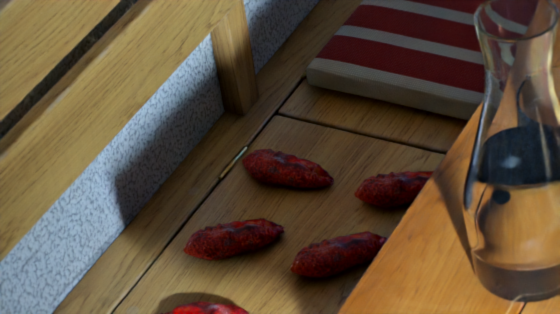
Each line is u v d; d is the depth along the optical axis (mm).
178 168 1933
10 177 1565
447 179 1406
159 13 1735
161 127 1890
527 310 1273
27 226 1607
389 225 1808
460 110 1917
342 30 2040
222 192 1888
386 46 1998
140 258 1818
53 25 1573
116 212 1844
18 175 1575
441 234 1353
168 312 1727
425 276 1317
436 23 2023
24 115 1651
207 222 1851
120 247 1837
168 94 1887
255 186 1889
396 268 1329
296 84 2033
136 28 1702
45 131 1599
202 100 1959
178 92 1906
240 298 1748
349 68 1978
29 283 1723
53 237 1744
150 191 1899
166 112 1892
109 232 1840
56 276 1765
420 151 1900
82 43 1713
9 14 1509
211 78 1967
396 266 1330
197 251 1784
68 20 1593
